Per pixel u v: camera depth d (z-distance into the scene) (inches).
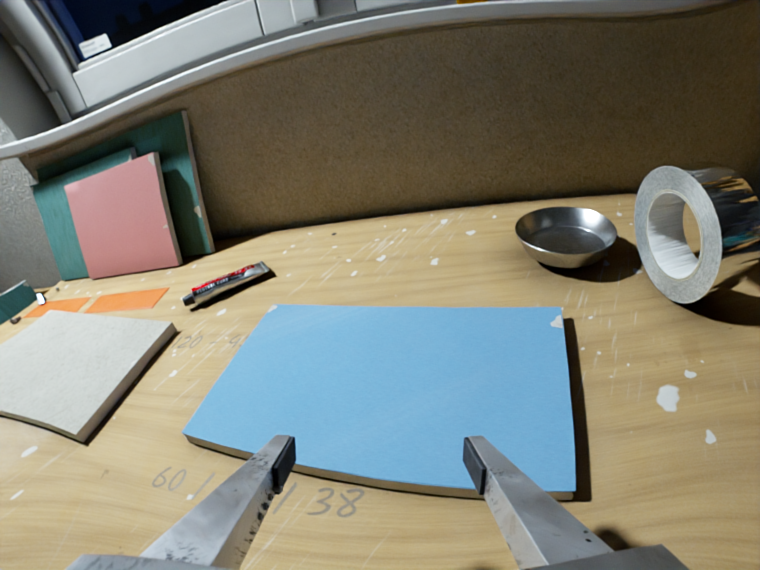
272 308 15.43
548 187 20.96
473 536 7.28
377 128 20.17
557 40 16.49
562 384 9.78
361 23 15.69
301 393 11.27
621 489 7.25
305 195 22.70
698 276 10.29
